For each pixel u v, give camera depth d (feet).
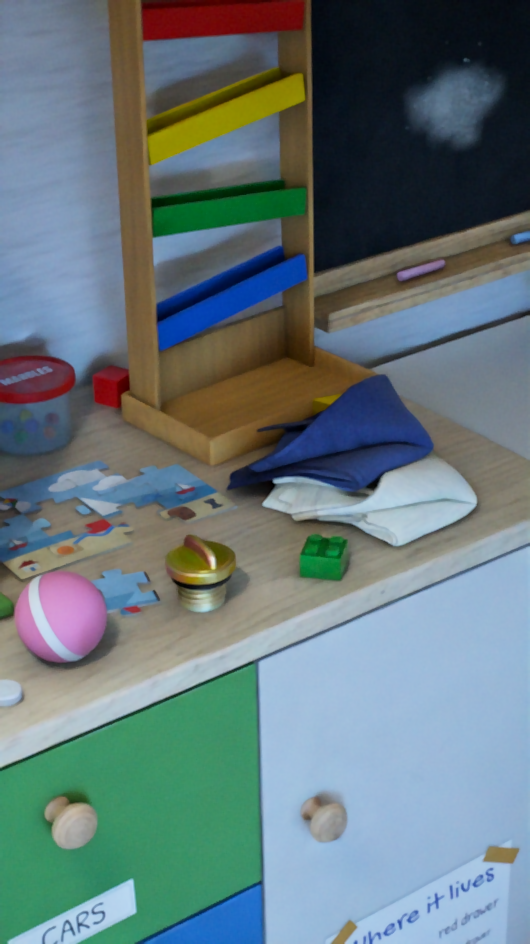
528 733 5.154
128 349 5.296
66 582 4.168
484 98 6.265
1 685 4.134
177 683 4.237
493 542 4.745
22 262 5.417
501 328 6.625
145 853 4.387
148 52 5.417
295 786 4.630
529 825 5.323
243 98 5.106
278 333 5.660
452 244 6.388
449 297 6.559
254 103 5.138
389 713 4.750
